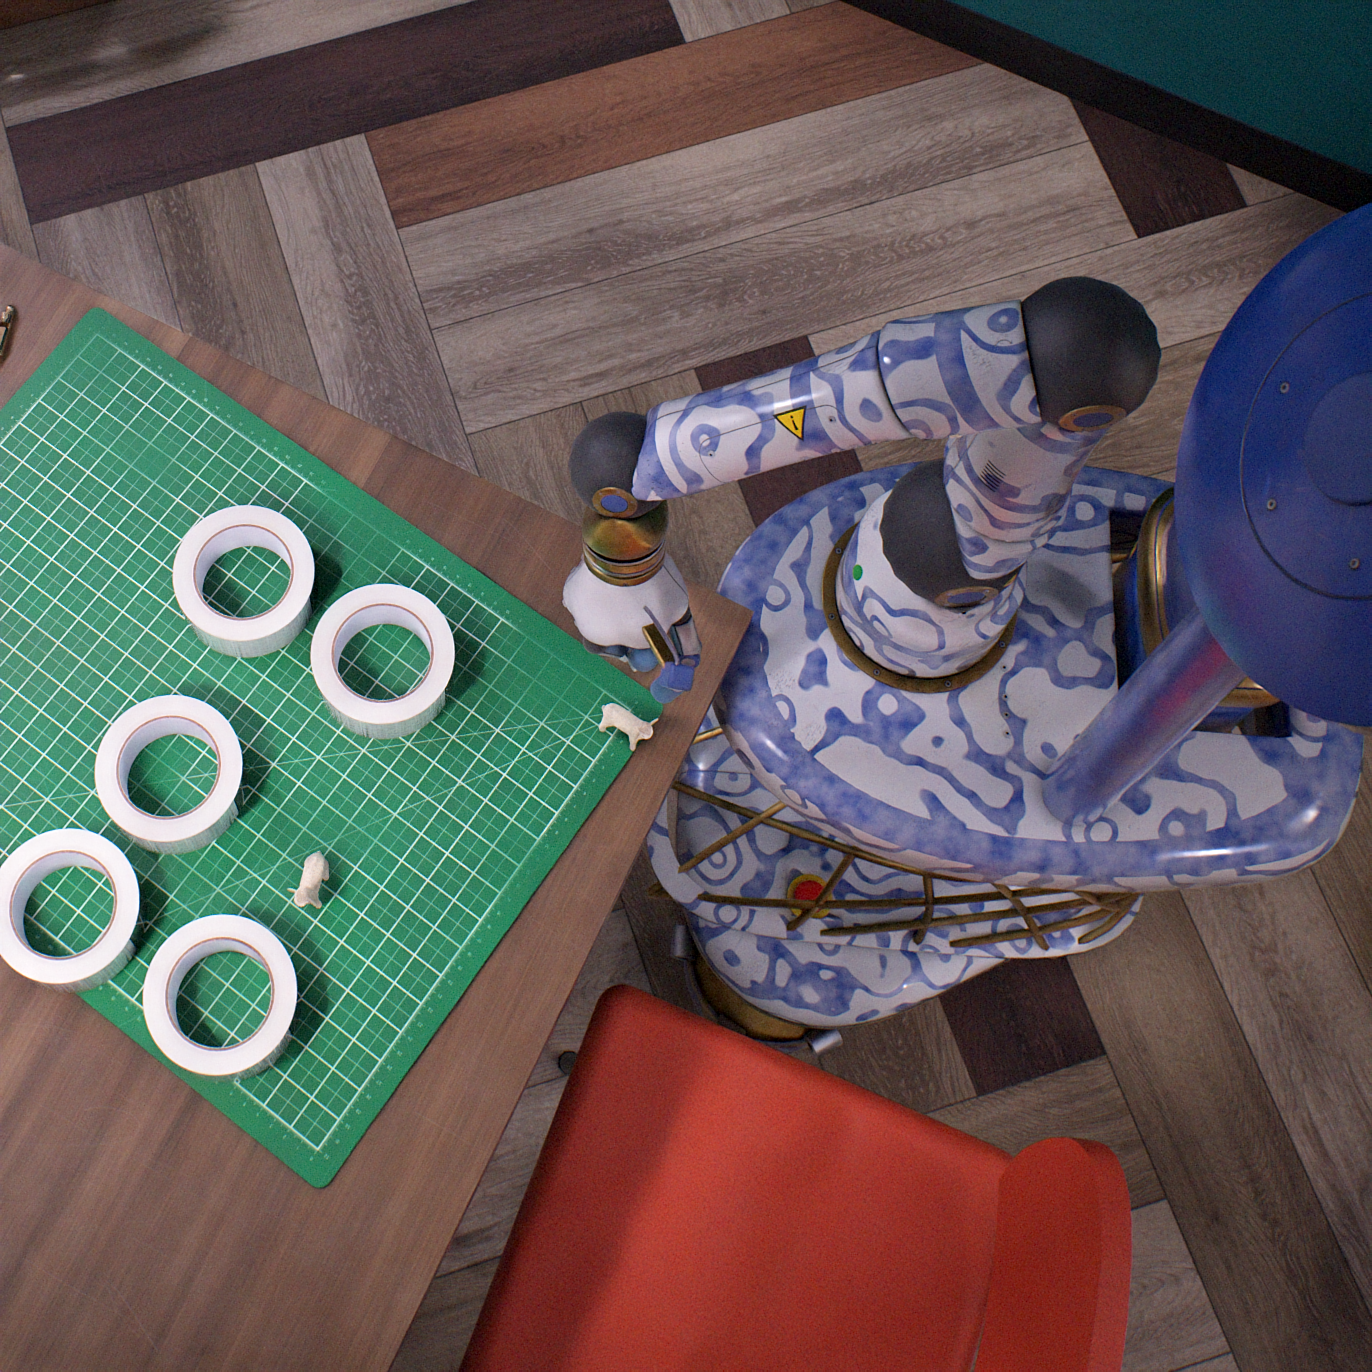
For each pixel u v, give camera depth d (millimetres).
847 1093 2037
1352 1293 2562
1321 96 2942
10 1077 1800
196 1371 1712
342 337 3063
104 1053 1806
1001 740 1919
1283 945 2715
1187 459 1324
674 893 2484
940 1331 1958
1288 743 1915
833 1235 1989
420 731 1904
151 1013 1768
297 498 1992
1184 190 3132
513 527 1980
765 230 3119
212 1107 1787
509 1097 1786
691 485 1610
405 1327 1721
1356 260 1257
